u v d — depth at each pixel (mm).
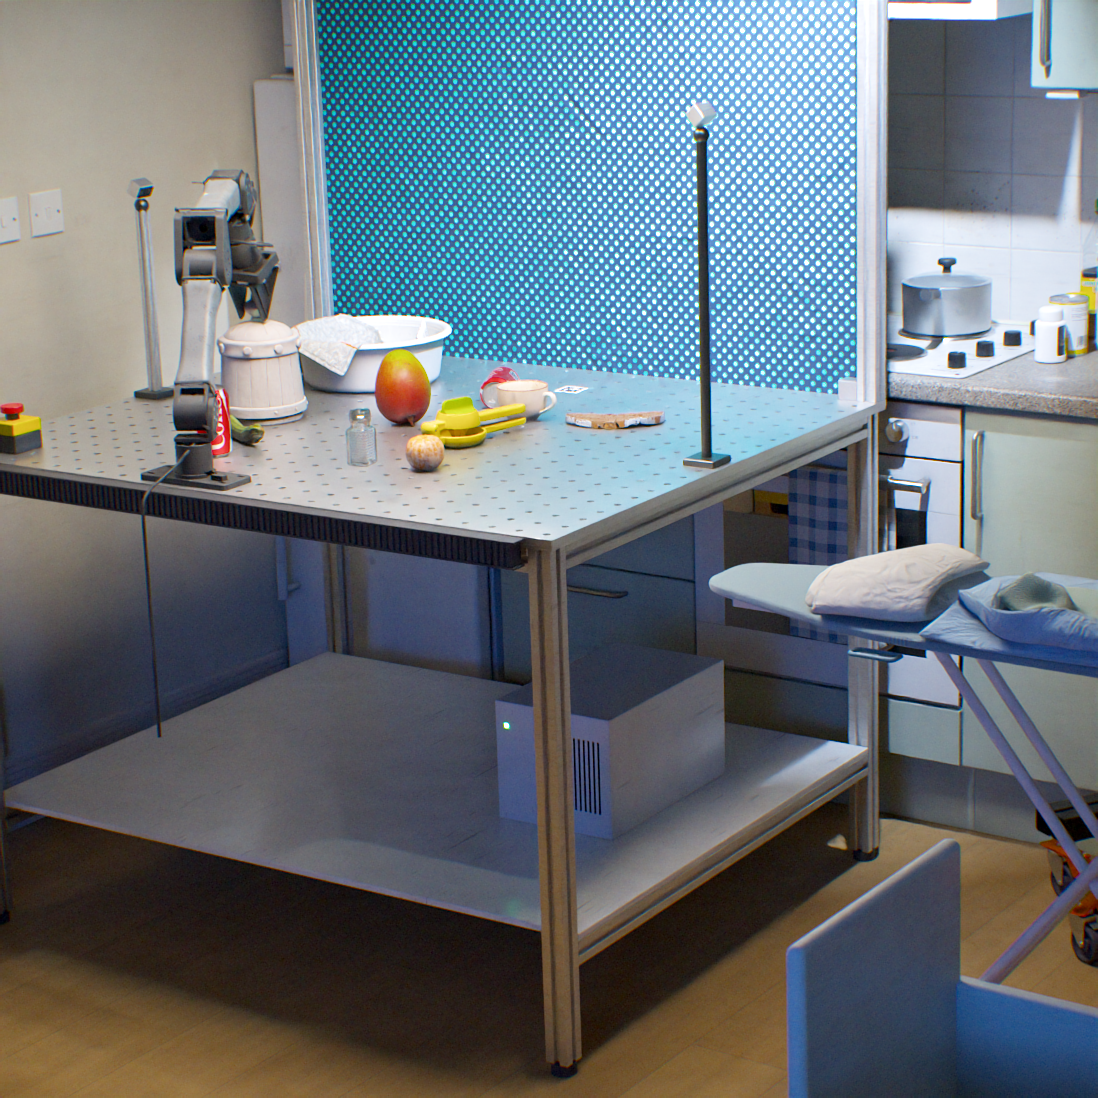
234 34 5759
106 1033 4549
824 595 3796
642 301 5211
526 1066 4373
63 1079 4389
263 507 4342
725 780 4955
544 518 4202
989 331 5431
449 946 4847
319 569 6001
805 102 4913
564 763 4209
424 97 5384
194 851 5340
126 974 4779
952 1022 2868
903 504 5151
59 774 5108
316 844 4711
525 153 5281
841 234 4936
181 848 5358
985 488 5045
